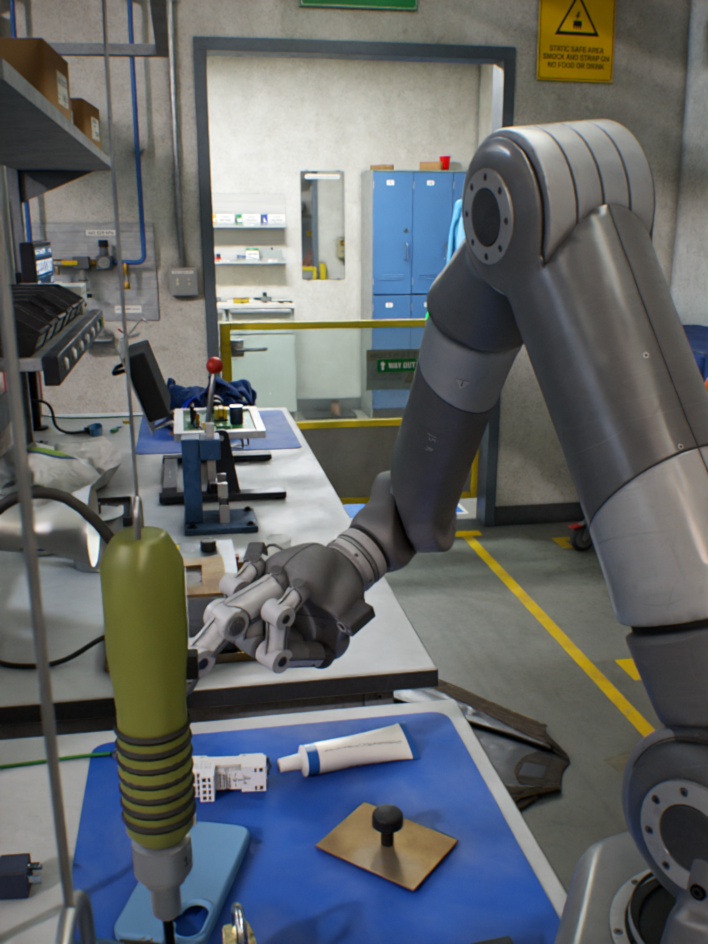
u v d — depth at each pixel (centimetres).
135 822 43.6
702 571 50.8
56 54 155.9
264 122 684.8
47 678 14.8
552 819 232.6
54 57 153.9
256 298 683.7
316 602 81.4
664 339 53.9
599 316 54.0
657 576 51.9
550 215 54.3
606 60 406.9
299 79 680.7
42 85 145.5
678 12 407.5
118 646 40.9
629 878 63.2
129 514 180.6
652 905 60.5
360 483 461.2
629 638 53.5
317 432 450.0
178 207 391.4
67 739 102.3
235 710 118.8
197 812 89.2
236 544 164.7
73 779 94.9
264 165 693.0
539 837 225.7
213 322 408.7
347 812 89.1
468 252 63.8
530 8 396.5
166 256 398.8
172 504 188.6
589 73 407.2
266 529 172.9
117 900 77.3
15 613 135.6
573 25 400.3
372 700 121.7
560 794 242.9
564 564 408.0
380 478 91.9
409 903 77.0
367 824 86.5
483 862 82.0
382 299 689.8
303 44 384.0
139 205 383.5
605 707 286.8
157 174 389.2
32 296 183.5
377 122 698.5
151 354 200.9
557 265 55.0
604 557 55.2
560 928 59.8
